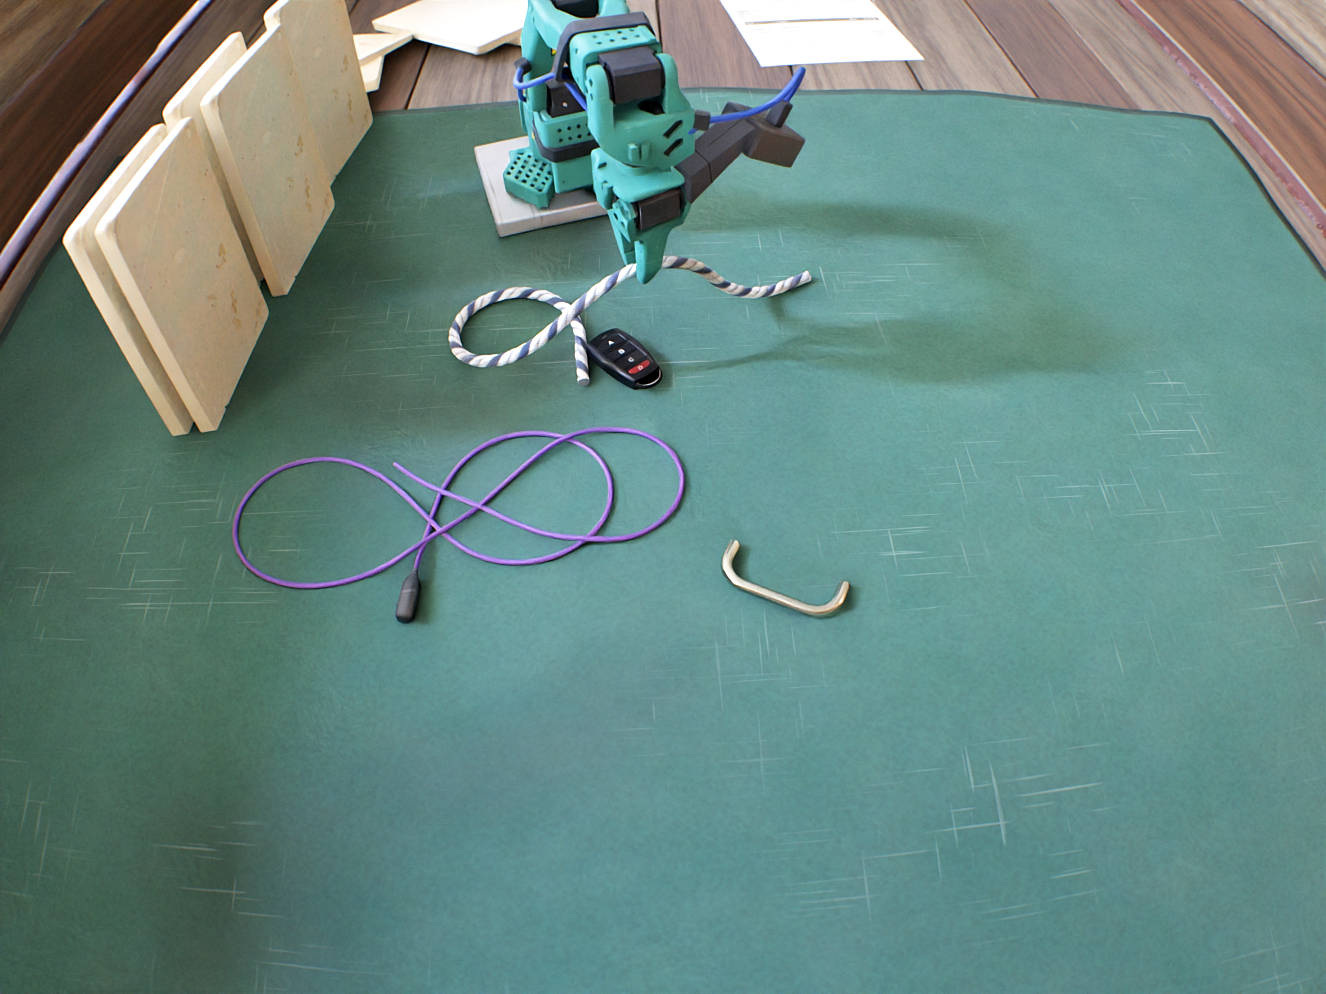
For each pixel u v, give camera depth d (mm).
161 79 1101
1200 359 700
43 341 756
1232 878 440
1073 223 814
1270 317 735
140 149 565
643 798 497
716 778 503
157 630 565
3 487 646
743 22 1083
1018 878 457
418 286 769
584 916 456
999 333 718
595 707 532
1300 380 685
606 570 590
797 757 509
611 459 645
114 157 969
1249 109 938
